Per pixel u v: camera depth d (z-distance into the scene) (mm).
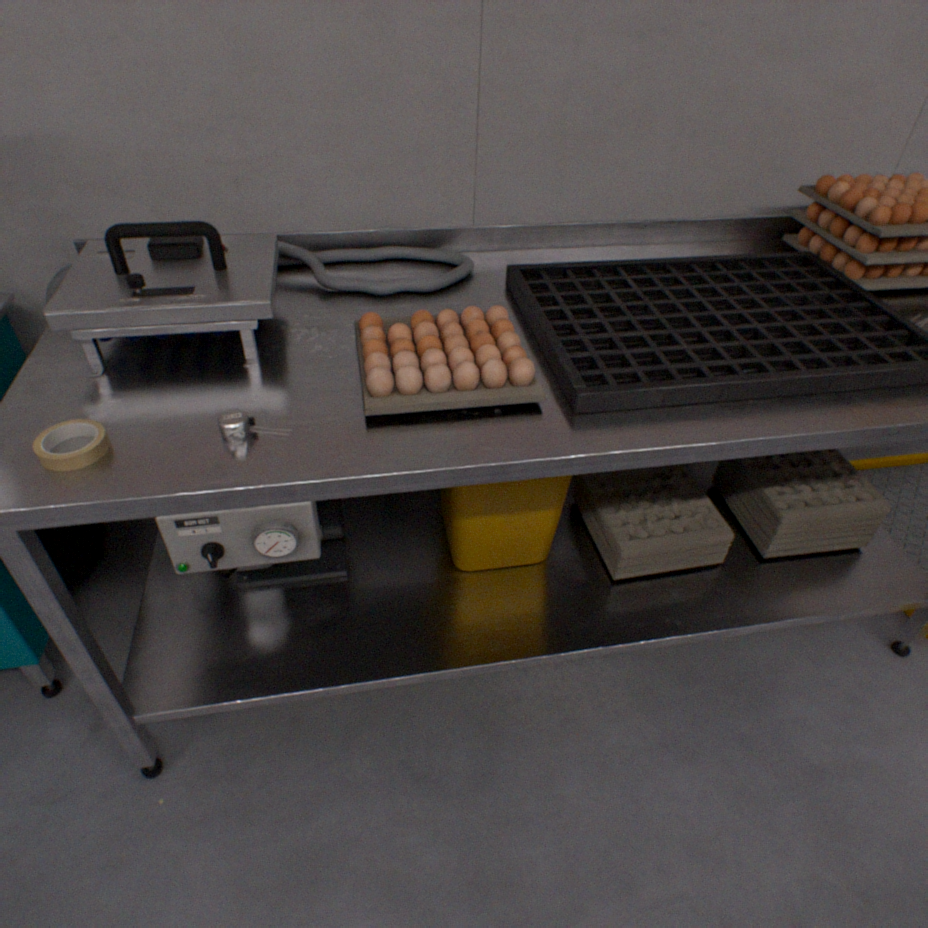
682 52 1469
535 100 1477
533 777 1468
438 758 1494
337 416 1062
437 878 1309
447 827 1382
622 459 1028
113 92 1322
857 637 1788
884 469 2260
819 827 1408
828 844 1383
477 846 1356
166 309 1097
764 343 1231
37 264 1505
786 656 1734
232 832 1361
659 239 1664
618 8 1391
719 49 1479
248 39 1307
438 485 991
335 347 1226
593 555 1690
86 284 1140
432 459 987
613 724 1571
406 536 1719
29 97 1302
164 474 941
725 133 1604
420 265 1520
